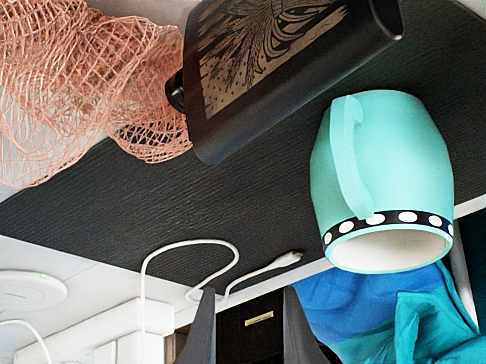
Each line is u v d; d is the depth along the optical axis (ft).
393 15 1.332
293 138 2.268
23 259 2.895
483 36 1.919
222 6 1.611
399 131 1.979
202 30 1.639
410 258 2.127
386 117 1.999
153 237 2.767
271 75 1.457
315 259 2.975
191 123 1.599
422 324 2.951
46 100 1.953
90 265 2.962
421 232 2.141
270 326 9.131
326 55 1.372
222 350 9.517
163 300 3.281
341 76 1.391
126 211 2.599
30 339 3.613
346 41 1.345
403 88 2.085
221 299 3.261
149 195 2.515
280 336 8.984
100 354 3.331
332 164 1.997
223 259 2.947
